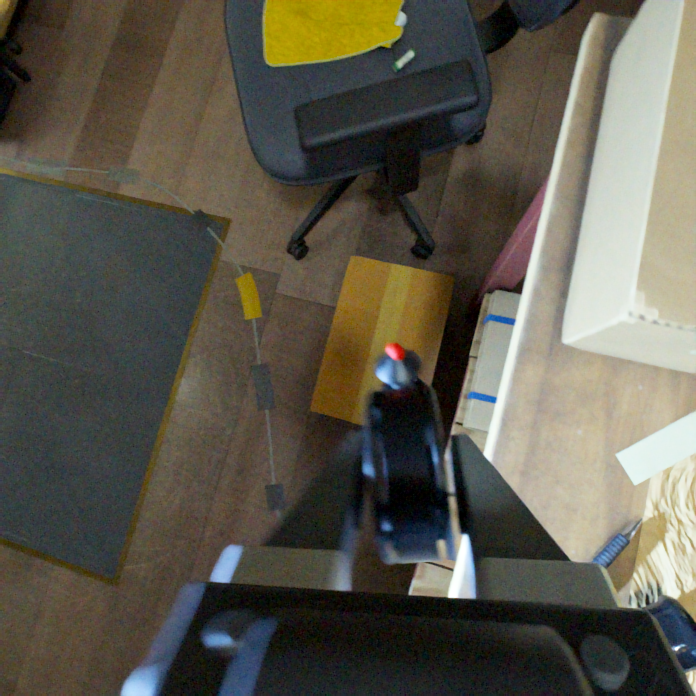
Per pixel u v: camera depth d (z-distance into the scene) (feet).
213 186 4.393
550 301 1.113
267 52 2.735
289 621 0.181
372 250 4.119
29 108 4.770
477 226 4.035
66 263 4.471
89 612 3.982
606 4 4.169
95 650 3.931
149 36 4.714
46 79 4.795
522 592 0.265
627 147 0.930
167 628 3.884
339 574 0.289
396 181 2.561
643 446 1.042
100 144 4.608
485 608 0.222
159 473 4.076
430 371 3.168
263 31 2.756
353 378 3.226
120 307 4.338
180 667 0.206
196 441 4.075
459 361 3.896
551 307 1.111
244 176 4.370
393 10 2.640
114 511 4.078
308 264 4.172
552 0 1.900
